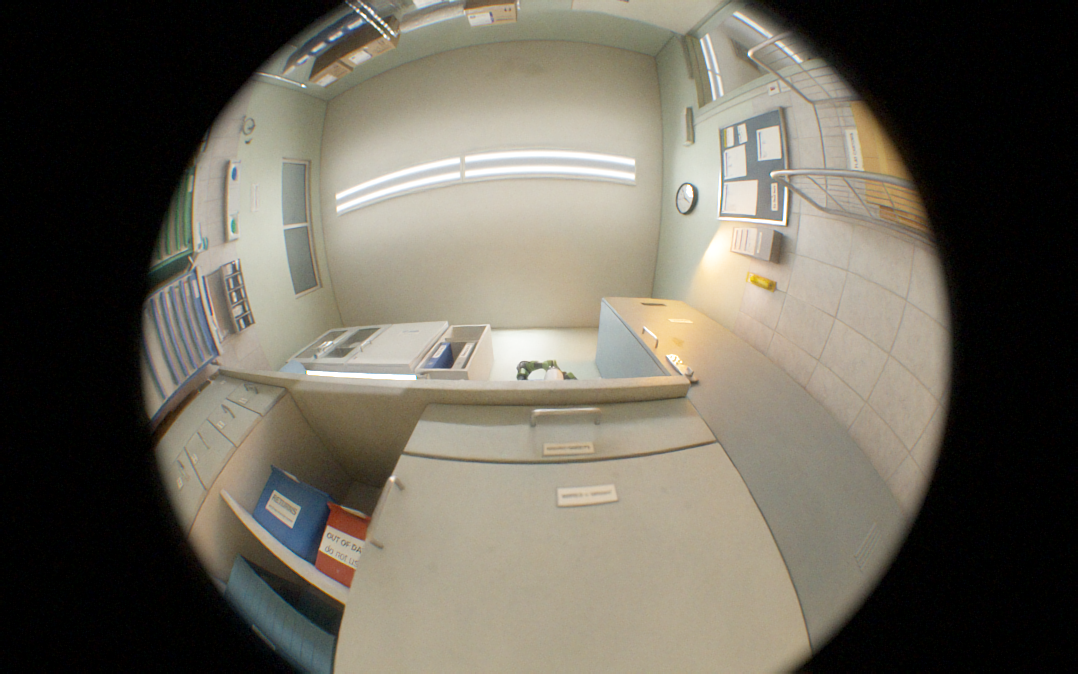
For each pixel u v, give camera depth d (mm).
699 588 153
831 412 449
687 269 1564
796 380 665
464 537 242
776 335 794
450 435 411
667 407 480
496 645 114
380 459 633
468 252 1986
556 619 149
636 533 247
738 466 366
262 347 1063
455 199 1727
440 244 1926
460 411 473
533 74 1102
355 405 505
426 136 1367
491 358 1702
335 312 2101
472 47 833
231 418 275
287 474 323
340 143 1174
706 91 710
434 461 354
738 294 1055
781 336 762
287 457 424
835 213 304
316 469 550
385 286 2080
